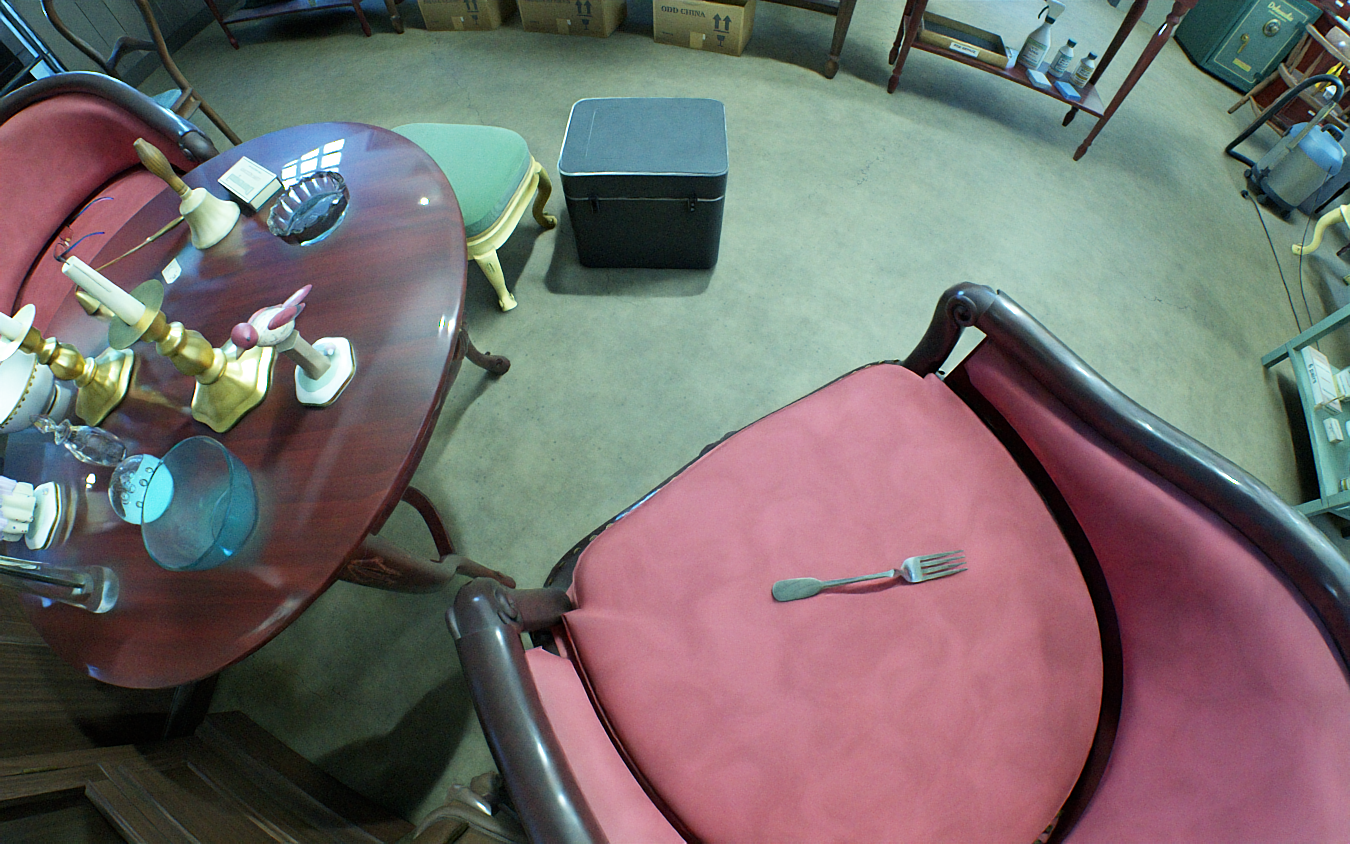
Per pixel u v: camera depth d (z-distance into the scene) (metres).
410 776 0.761
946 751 0.376
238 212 0.526
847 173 1.362
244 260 0.492
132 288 0.489
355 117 1.569
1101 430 0.413
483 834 0.543
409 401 0.411
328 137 0.580
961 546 0.457
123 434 0.401
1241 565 0.277
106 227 0.717
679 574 0.459
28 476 0.378
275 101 1.693
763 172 1.360
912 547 0.459
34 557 0.338
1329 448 0.828
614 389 1.086
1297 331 1.149
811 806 0.365
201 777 0.540
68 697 0.477
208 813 0.475
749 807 0.370
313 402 0.404
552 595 0.481
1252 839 0.172
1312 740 0.173
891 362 0.625
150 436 0.400
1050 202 1.342
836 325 1.145
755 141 1.419
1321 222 1.159
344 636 0.869
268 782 0.623
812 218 1.284
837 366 1.100
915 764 0.373
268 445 0.395
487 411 1.070
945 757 0.374
